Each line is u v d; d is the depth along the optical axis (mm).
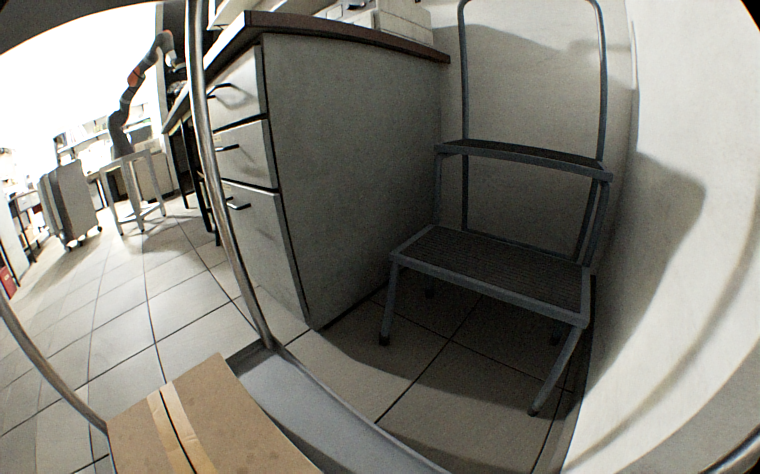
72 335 581
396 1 552
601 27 332
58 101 1866
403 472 265
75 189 1450
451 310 766
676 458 67
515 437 389
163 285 950
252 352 469
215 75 548
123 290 907
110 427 160
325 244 629
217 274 1021
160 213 2065
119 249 1368
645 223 326
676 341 136
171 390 239
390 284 621
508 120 745
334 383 565
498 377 533
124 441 153
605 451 171
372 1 521
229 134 551
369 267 786
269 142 450
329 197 598
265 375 422
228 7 1181
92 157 2952
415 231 934
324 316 693
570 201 704
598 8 306
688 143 155
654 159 293
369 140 641
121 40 1820
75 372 436
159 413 205
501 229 927
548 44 531
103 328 661
